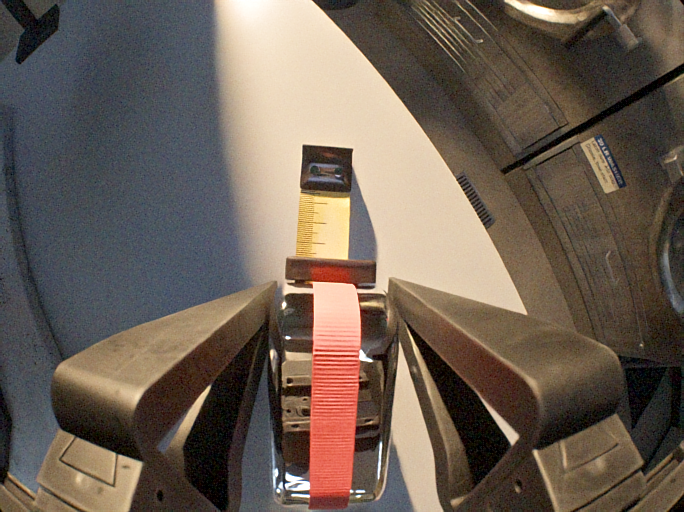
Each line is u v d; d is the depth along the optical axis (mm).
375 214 172
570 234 812
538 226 961
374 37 1001
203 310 69
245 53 173
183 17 170
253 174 165
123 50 162
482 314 61
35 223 142
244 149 166
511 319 56
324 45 180
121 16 164
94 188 151
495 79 749
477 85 829
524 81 660
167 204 157
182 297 154
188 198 159
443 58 880
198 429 63
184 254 156
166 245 155
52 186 146
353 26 997
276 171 167
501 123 836
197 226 159
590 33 365
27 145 144
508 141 869
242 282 159
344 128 175
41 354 121
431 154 180
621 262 644
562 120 630
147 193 156
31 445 107
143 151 158
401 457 159
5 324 116
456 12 684
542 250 996
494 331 52
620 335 732
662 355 548
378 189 173
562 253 904
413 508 156
